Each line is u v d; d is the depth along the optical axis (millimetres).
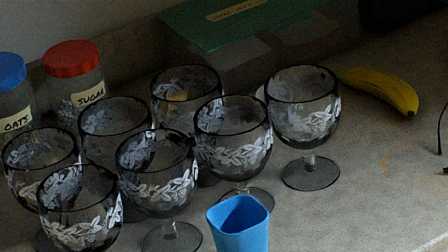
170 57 1839
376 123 1639
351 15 1879
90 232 1337
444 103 1659
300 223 1478
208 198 1546
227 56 1760
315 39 1794
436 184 1508
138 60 1809
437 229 1434
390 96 1645
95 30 1786
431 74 1726
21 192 1422
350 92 1714
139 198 1387
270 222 1487
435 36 1814
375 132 1622
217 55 1766
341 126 1644
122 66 1798
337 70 1769
